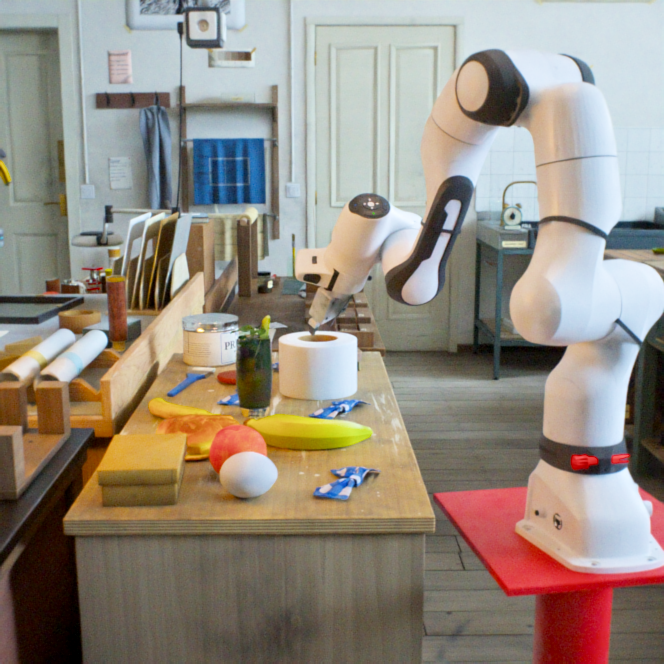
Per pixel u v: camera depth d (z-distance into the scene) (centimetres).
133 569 125.2
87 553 124.7
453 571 310.0
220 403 176.2
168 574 125.4
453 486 387.5
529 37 600.9
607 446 128.8
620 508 124.7
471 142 144.9
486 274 631.2
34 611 138.7
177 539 124.4
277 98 604.8
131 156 613.2
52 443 149.8
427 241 152.2
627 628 272.2
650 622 275.5
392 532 123.7
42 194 633.5
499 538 132.9
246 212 403.1
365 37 600.1
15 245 640.6
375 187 619.4
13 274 643.7
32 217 636.1
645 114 611.2
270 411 172.7
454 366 599.4
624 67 605.2
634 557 124.0
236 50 600.5
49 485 135.2
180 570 125.3
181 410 164.4
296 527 123.4
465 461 418.3
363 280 167.0
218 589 125.9
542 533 132.1
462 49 600.6
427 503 127.8
